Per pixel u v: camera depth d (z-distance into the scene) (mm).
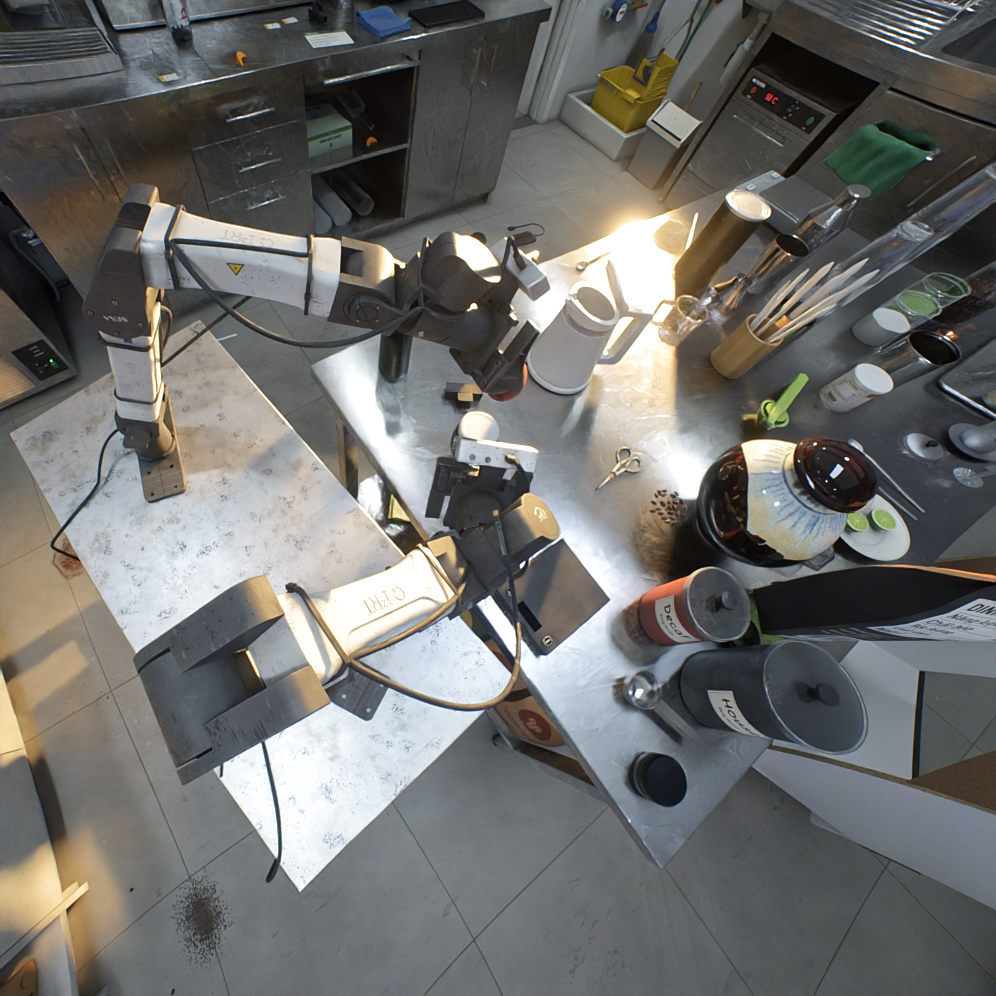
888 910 1325
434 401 869
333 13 1495
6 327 1456
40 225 1335
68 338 1905
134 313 421
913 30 1832
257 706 256
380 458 812
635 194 2706
